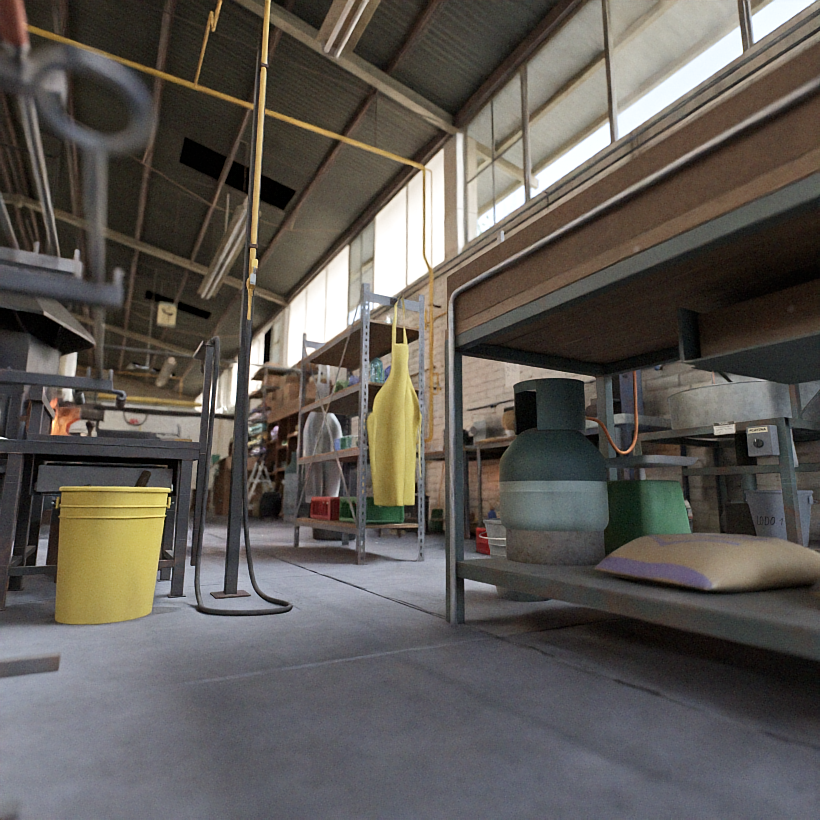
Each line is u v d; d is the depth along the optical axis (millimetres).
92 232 528
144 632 1380
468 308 1562
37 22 6392
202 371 2388
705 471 2952
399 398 2933
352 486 4399
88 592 1468
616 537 1615
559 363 1835
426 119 6693
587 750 748
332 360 3894
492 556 1919
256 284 12202
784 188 831
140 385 24111
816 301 1034
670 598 966
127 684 998
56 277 629
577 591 1116
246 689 977
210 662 1134
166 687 984
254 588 1840
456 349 1614
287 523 7130
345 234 9459
